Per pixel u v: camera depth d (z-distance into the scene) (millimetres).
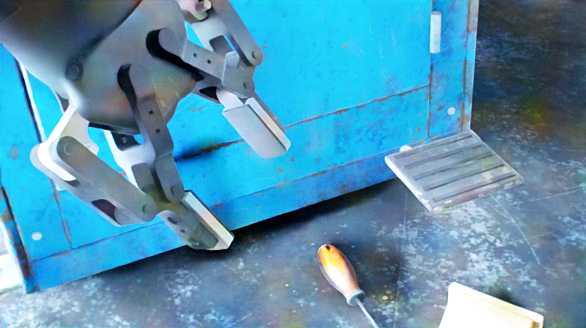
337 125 822
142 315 789
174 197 405
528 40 1161
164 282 823
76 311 799
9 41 373
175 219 419
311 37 751
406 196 904
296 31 742
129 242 799
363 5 754
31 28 362
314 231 869
